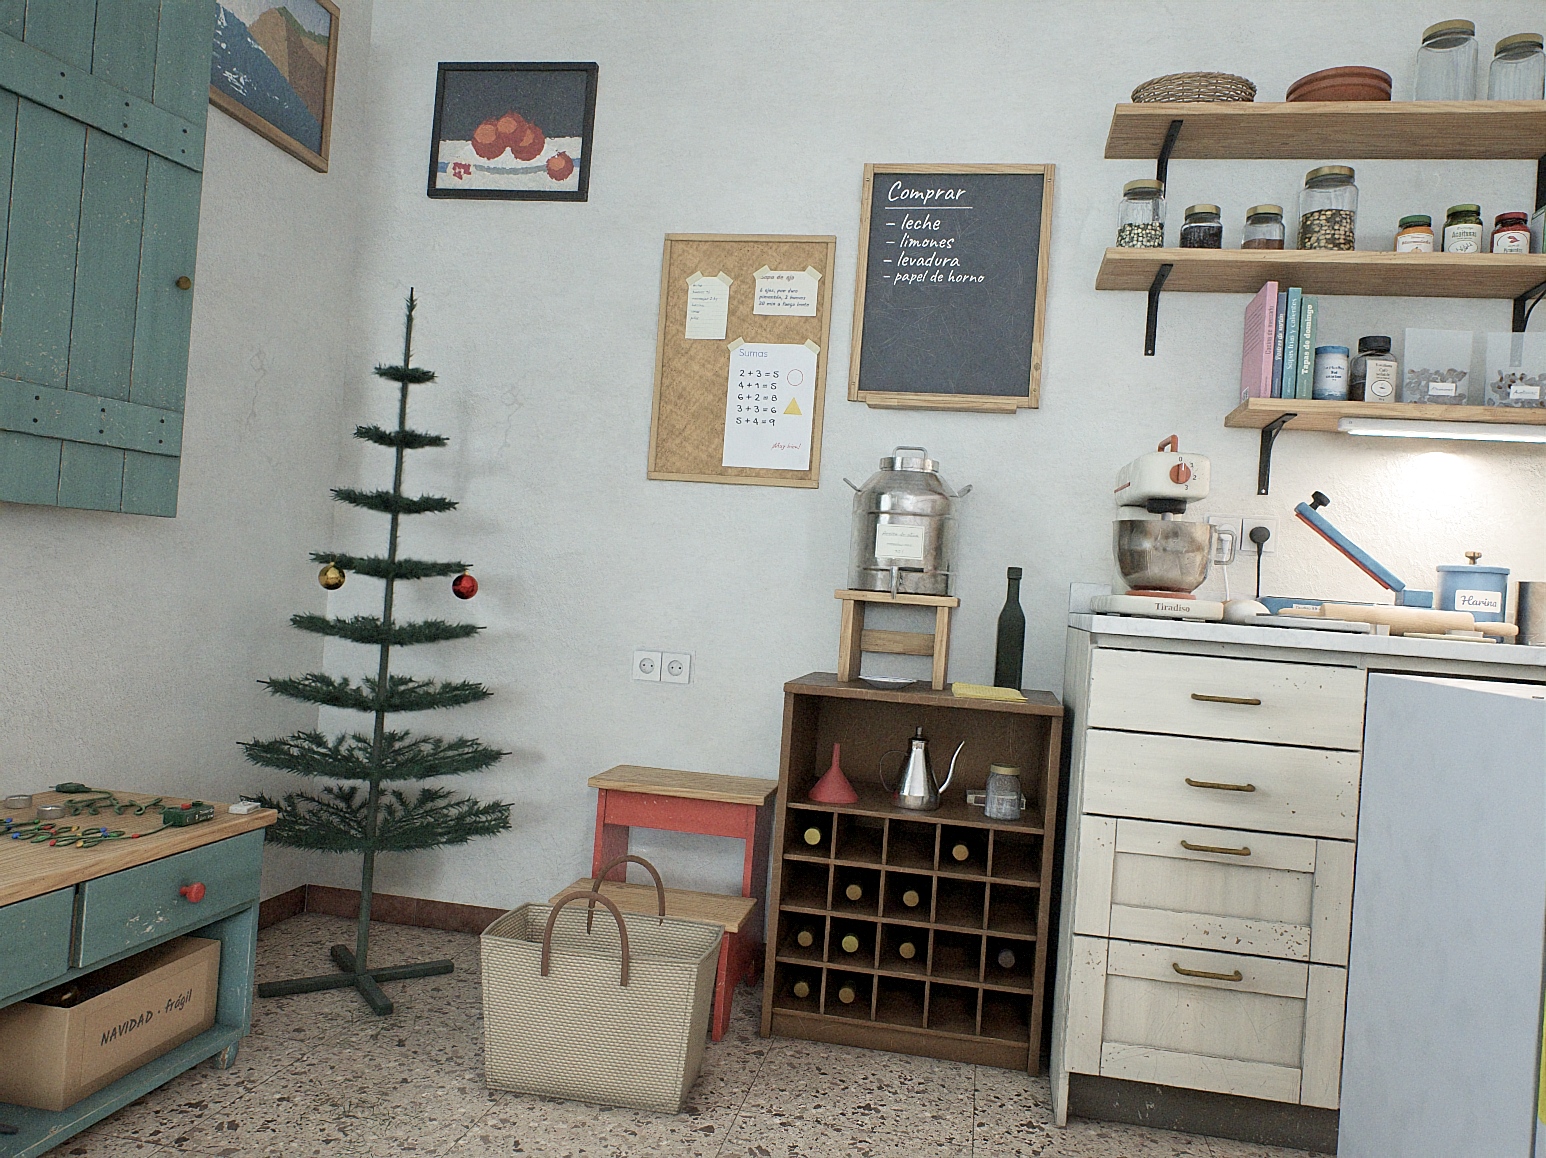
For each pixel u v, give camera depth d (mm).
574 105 2771
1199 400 2509
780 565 2670
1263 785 1906
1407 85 2448
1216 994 1920
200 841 1810
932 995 2411
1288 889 1903
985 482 2589
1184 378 2516
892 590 2309
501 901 2774
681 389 2712
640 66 2762
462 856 2795
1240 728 1915
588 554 2756
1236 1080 1903
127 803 1966
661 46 2753
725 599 2692
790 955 2287
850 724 2620
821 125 2678
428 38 2865
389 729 2838
